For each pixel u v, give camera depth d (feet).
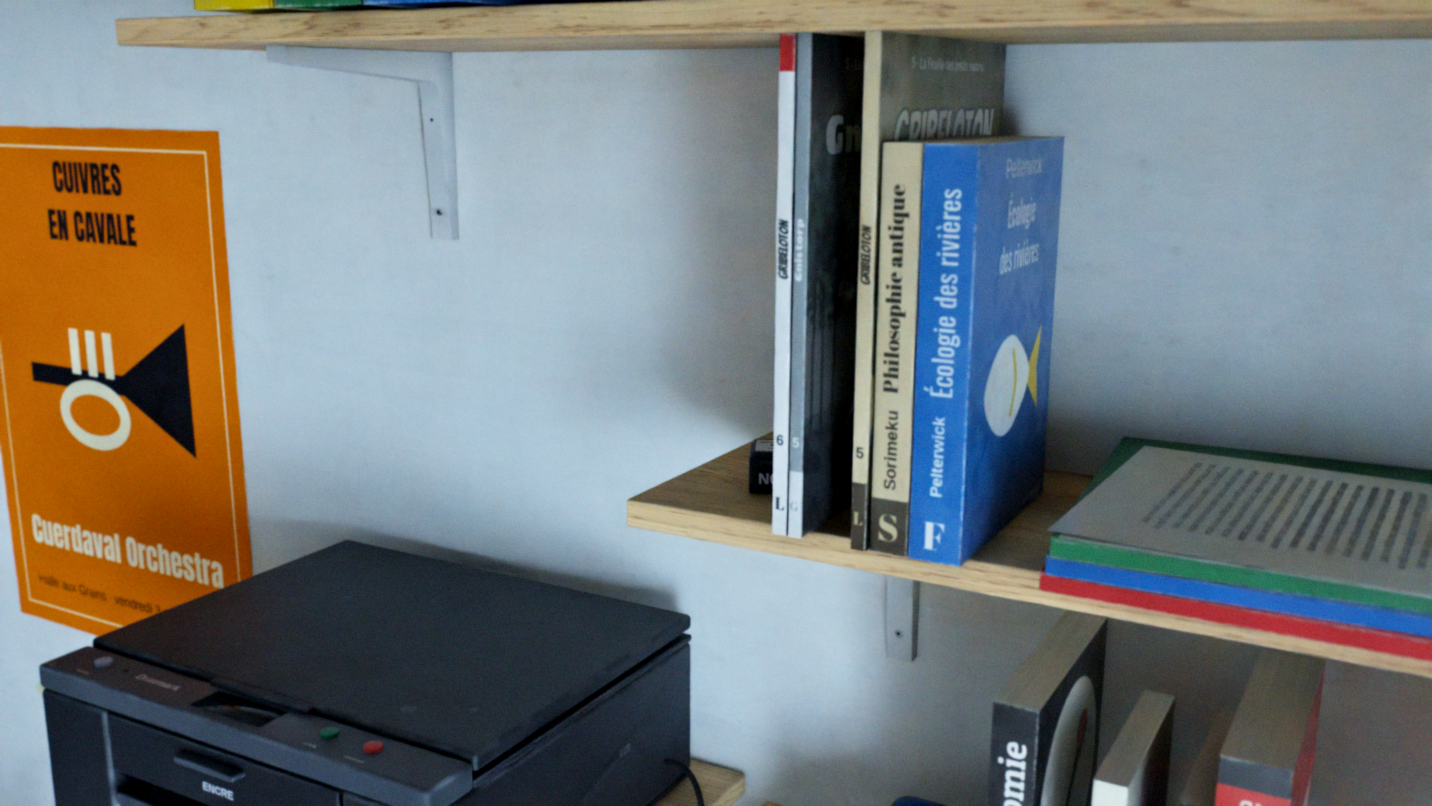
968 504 2.542
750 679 3.763
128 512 4.984
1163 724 2.835
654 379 3.727
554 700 3.149
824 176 2.599
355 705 3.117
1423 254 2.742
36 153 4.849
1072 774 2.938
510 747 2.998
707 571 3.764
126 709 3.216
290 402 4.457
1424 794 2.942
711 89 3.466
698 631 3.819
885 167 2.461
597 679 3.285
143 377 4.792
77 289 4.880
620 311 3.739
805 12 2.461
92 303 4.853
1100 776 2.590
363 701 3.138
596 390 3.832
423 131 3.959
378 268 4.150
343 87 4.078
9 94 4.866
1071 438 3.177
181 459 4.779
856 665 3.586
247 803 3.057
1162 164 2.957
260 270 4.406
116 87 4.578
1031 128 3.083
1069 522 2.417
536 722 3.074
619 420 3.812
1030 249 2.711
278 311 4.402
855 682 3.597
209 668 3.313
